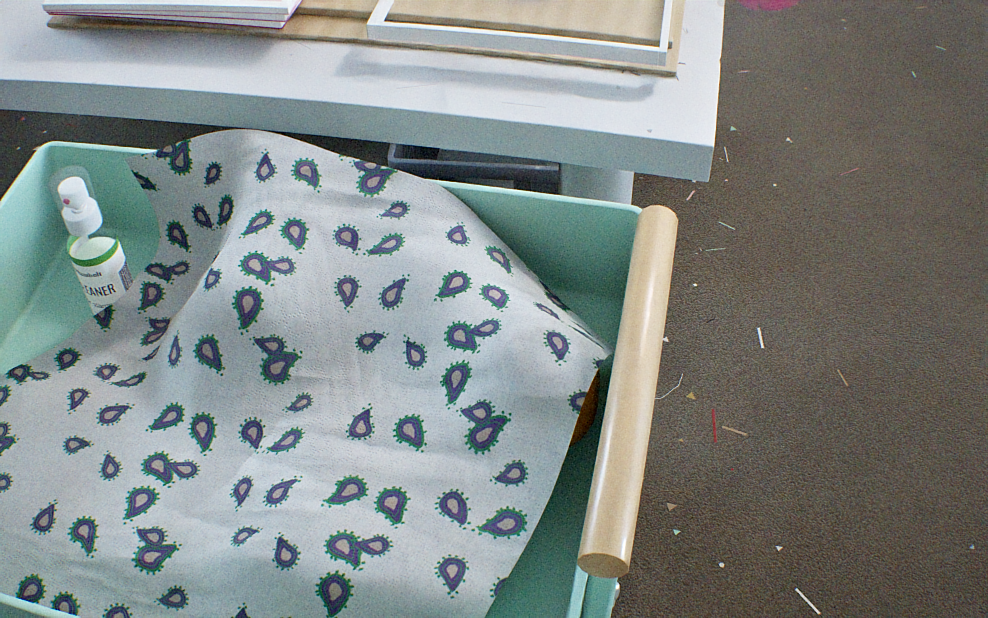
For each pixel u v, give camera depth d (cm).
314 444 57.7
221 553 54.8
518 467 55.1
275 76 70.2
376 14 70.4
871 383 152.0
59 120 200.3
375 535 53.7
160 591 54.9
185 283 69.9
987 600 127.1
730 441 146.1
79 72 71.9
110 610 54.5
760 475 142.2
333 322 61.6
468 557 52.7
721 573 132.5
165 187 70.1
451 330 59.2
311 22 73.9
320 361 61.1
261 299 60.7
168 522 56.7
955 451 143.2
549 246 67.2
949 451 143.3
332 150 190.1
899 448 144.1
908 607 127.5
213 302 61.1
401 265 61.8
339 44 72.5
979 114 195.7
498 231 67.2
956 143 189.4
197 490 58.4
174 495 58.0
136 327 68.2
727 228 174.4
